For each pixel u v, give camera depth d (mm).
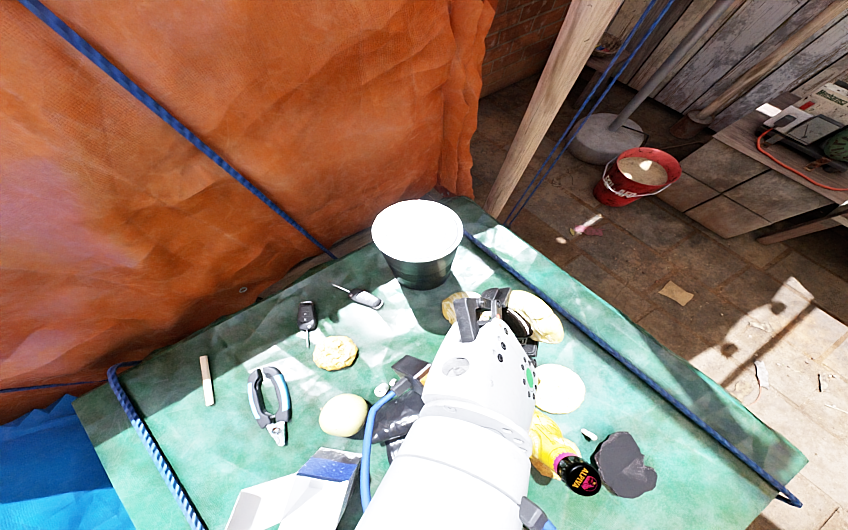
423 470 141
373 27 277
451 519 120
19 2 172
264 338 463
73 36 184
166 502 382
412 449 156
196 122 275
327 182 445
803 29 1078
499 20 1309
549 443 252
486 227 541
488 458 145
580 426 415
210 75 254
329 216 535
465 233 523
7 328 367
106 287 402
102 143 242
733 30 1263
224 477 392
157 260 386
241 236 452
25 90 193
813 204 1035
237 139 311
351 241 793
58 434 477
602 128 1452
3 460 414
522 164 590
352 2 247
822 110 934
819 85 1206
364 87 348
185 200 333
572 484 206
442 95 433
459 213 553
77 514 430
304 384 437
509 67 1629
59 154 223
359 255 519
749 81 1277
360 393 432
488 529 121
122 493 385
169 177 311
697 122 1490
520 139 524
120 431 413
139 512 378
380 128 423
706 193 1269
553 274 505
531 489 386
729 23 1257
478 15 324
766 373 1131
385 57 321
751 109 1406
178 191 324
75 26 191
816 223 1150
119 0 190
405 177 555
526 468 155
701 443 407
